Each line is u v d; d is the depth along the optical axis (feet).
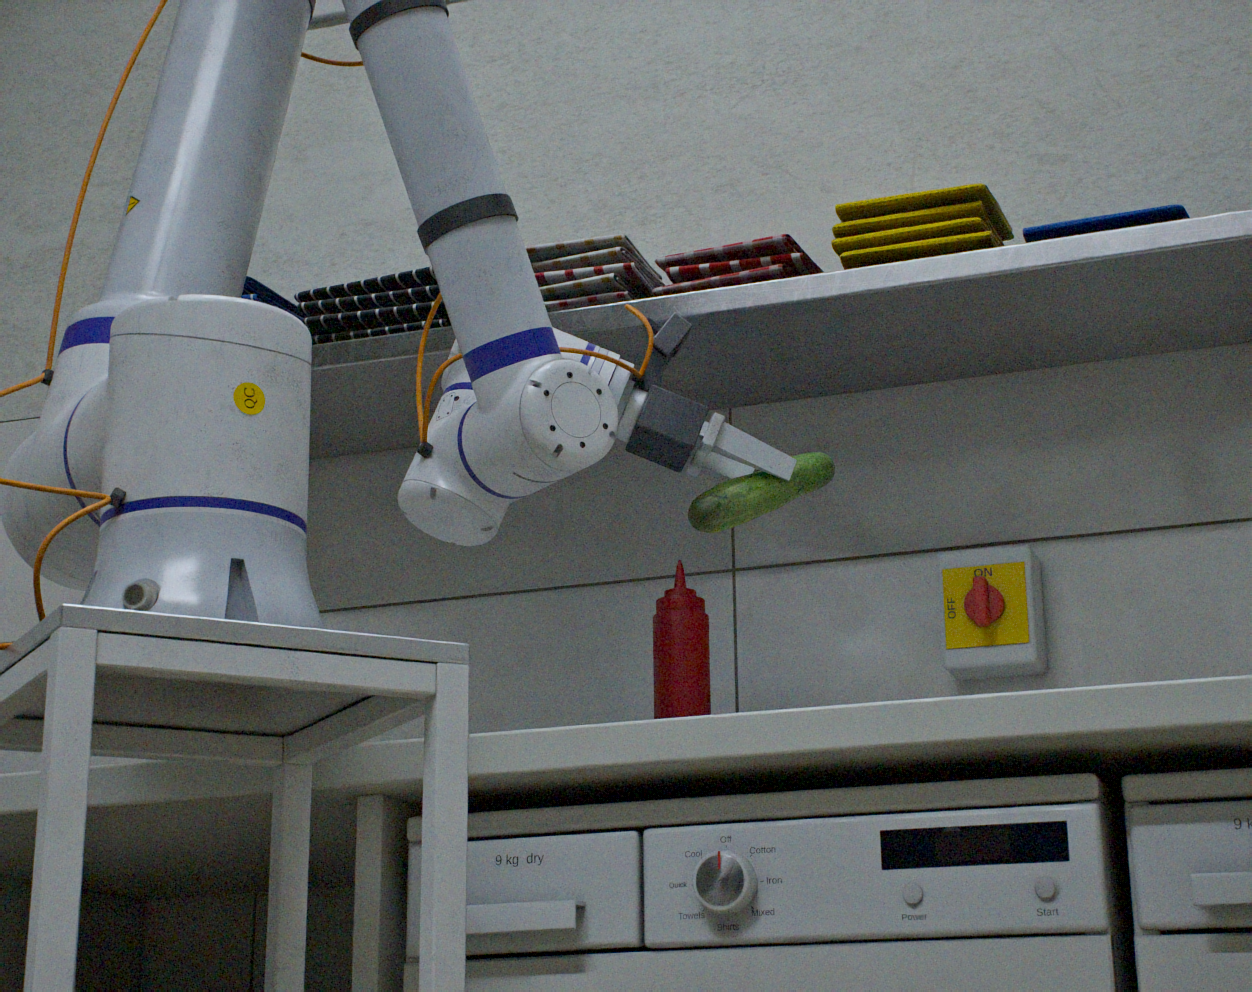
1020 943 5.884
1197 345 8.114
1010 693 5.910
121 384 5.849
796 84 8.991
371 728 5.907
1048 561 8.149
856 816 6.110
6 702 5.503
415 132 6.709
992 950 5.903
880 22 8.935
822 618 8.381
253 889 8.771
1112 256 7.320
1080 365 8.297
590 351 7.046
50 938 4.923
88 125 10.132
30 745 6.074
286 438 5.857
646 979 6.197
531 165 9.312
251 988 8.790
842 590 8.383
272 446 5.810
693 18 9.228
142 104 10.062
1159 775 5.936
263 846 7.635
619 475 8.816
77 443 6.069
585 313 7.917
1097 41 8.604
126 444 5.780
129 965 8.877
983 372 8.354
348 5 6.800
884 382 8.445
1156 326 7.923
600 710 8.588
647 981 6.194
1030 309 7.745
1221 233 7.216
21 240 10.093
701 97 9.122
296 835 6.352
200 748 6.288
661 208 9.055
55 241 10.030
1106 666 7.982
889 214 7.954
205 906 8.941
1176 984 5.795
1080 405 8.258
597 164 9.207
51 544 6.393
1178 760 6.198
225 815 6.963
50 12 10.363
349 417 8.769
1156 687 5.787
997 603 7.880
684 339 7.400
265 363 5.850
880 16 8.942
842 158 8.839
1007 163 8.599
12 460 6.561
